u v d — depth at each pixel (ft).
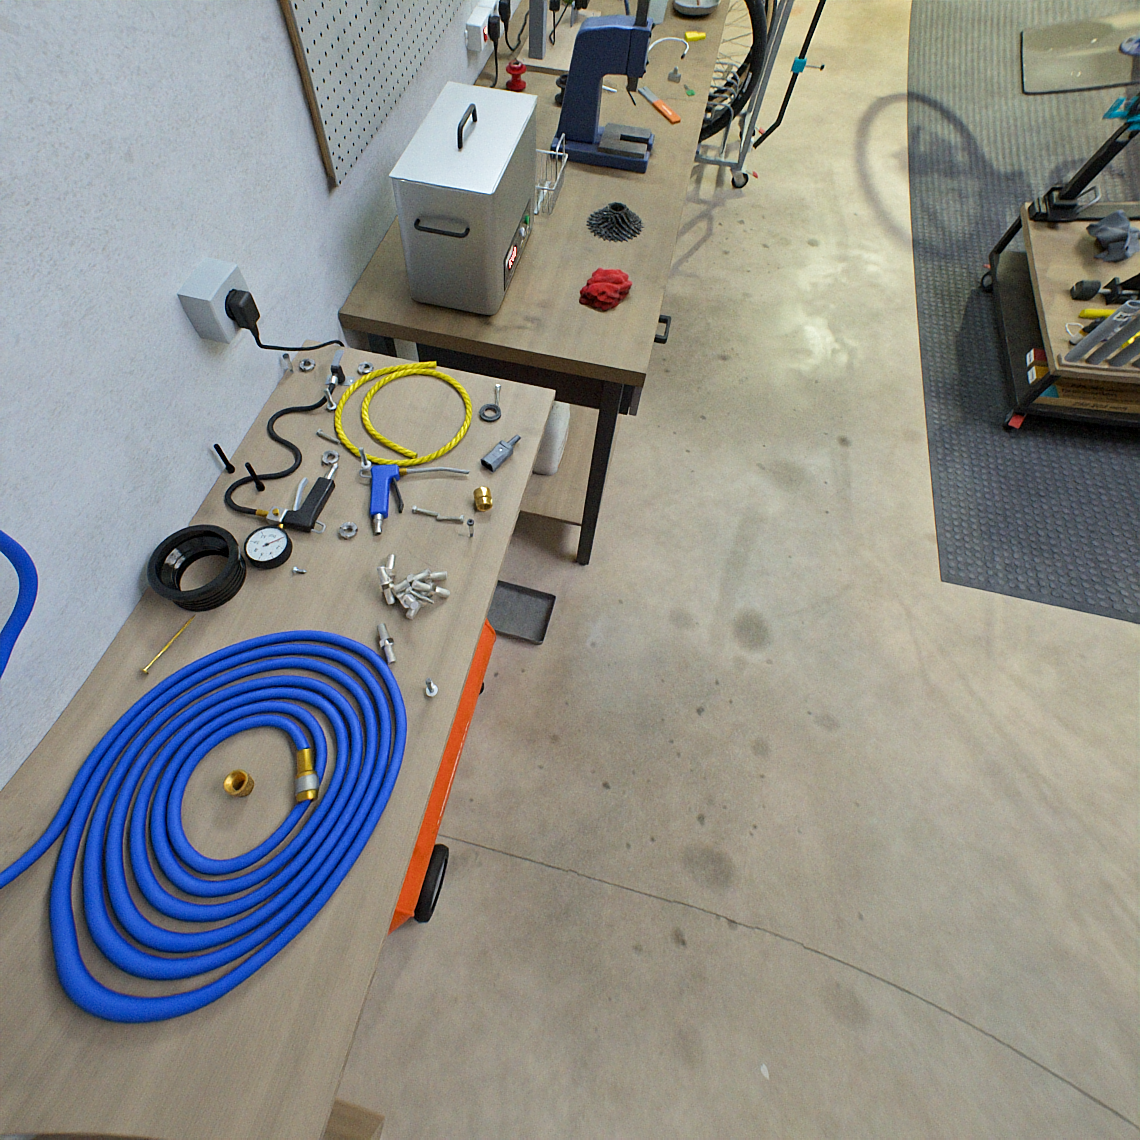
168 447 3.110
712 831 5.396
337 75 3.720
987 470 7.433
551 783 5.556
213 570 3.233
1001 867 5.375
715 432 7.660
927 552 6.857
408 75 4.585
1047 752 5.840
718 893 5.168
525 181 4.387
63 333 2.458
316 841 2.572
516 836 5.338
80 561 2.756
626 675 6.068
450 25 5.341
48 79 2.305
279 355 3.862
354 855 2.550
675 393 7.977
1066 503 7.216
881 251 9.515
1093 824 5.590
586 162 5.425
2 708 2.608
